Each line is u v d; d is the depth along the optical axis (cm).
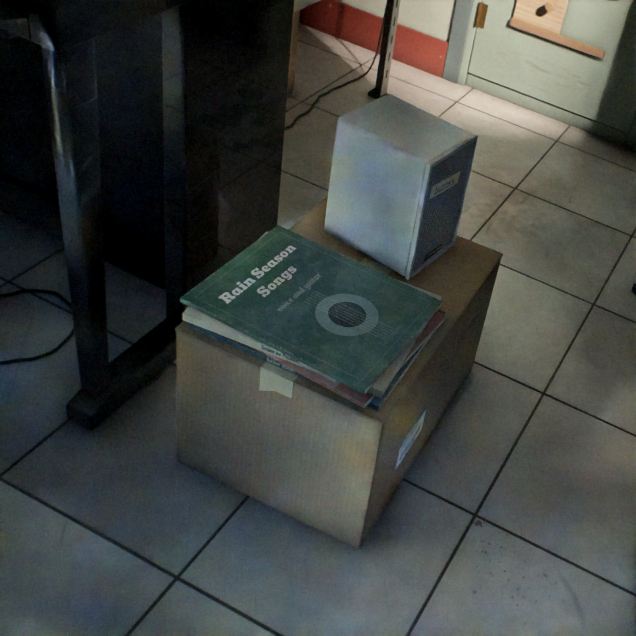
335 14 258.5
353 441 114.1
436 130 130.3
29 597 110.6
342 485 119.5
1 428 129.6
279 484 124.6
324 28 262.3
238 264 123.7
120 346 147.2
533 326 173.4
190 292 117.1
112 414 135.7
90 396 130.6
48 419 132.6
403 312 122.7
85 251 114.7
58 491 123.3
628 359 171.3
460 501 136.0
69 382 139.0
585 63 236.0
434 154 124.6
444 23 247.0
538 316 176.3
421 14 248.5
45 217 160.8
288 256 127.4
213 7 119.0
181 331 115.8
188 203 132.0
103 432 132.7
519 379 160.5
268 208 156.2
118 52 136.0
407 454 132.4
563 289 185.2
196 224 136.3
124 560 117.1
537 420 153.2
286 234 131.4
